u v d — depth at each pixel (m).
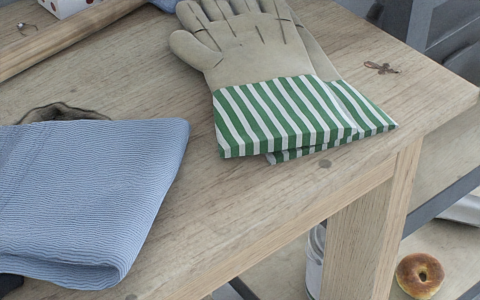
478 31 1.106
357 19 0.762
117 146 0.600
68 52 0.722
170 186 0.584
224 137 0.597
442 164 1.100
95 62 0.709
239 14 0.728
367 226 0.827
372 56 0.713
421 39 0.775
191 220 0.557
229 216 0.560
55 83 0.685
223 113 0.615
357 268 0.887
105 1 0.749
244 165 0.601
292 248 1.505
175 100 0.665
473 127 1.163
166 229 0.551
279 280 1.446
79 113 0.652
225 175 0.593
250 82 0.646
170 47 0.699
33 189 0.565
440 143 1.135
